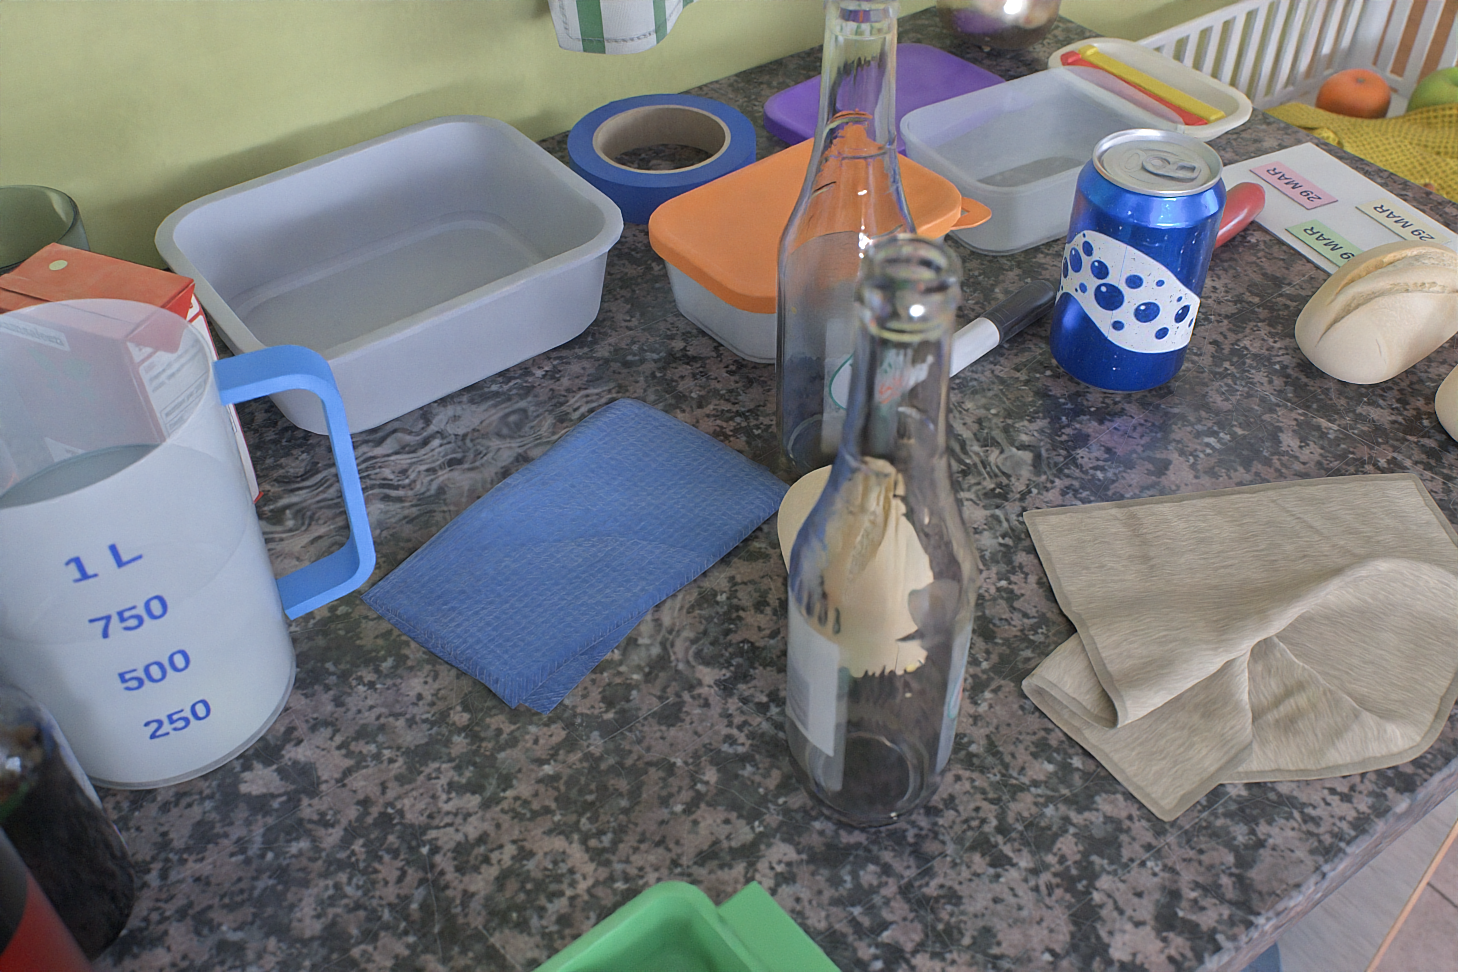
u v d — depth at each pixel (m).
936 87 0.894
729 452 0.641
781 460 0.642
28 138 0.688
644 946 0.448
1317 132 1.081
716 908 0.436
